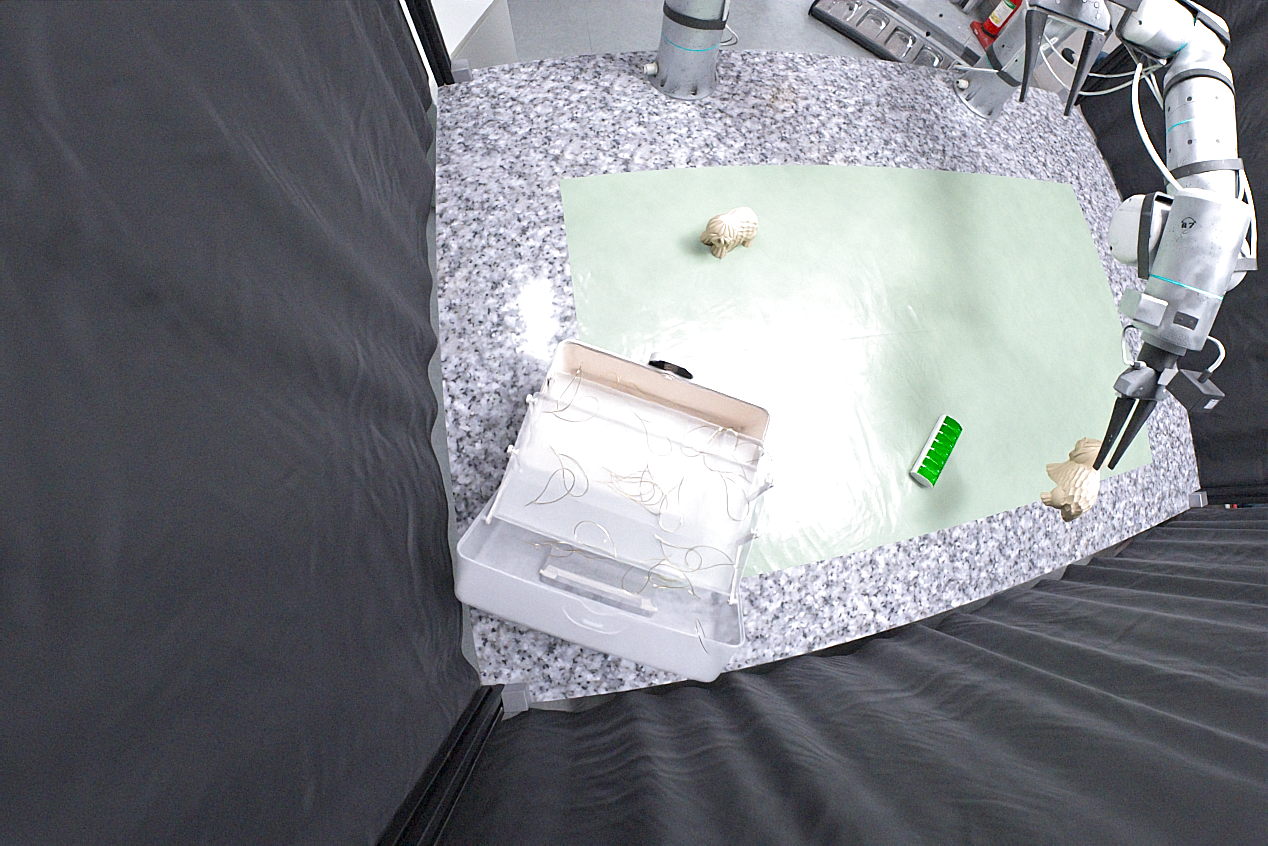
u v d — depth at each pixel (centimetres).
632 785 46.1
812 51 187.0
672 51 78.5
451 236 81.7
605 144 85.9
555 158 84.9
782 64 91.7
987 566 77.6
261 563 29.6
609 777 49.9
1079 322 86.6
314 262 42.0
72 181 15.1
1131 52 45.7
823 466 78.7
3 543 11.4
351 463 46.3
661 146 86.4
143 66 18.1
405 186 70.5
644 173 85.1
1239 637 32.9
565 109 86.8
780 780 43.5
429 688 56.0
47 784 10.4
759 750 50.6
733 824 37.9
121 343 19.8
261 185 31.8
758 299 82.4
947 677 54.7
